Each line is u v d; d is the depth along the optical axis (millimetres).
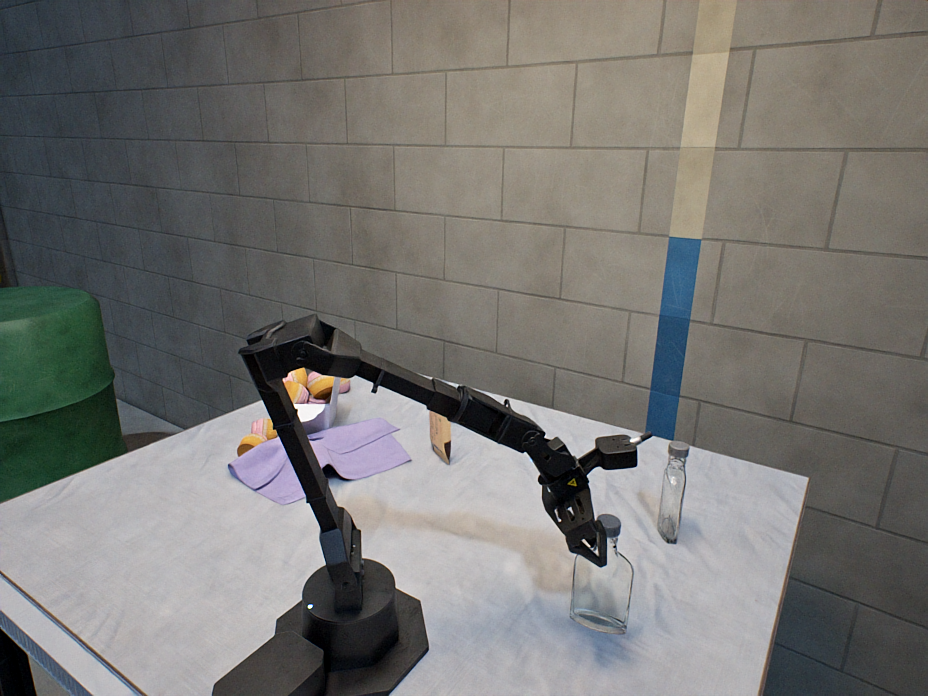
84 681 775
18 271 3833
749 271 1387
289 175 2196
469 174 1755
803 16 1220
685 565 995
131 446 2934
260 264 2420
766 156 1313
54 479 1954
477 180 1744
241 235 2445
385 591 808
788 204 1311
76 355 1950
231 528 1072
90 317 2006
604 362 1651
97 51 2714
